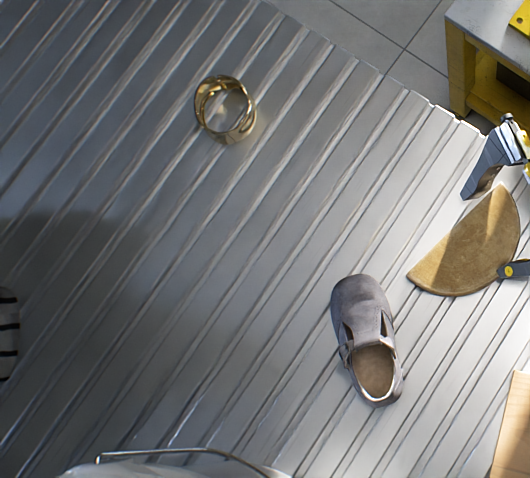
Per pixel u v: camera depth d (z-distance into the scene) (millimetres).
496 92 1573
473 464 903
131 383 919
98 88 971
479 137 988
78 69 975
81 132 962
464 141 974
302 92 979
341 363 919
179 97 973
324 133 970
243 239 943
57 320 927
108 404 903
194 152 960
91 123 970
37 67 974
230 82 959
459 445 906
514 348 929
